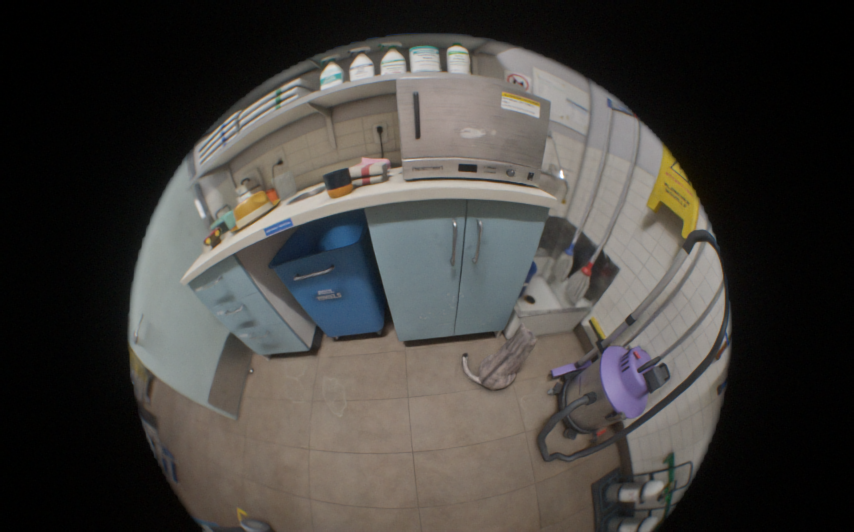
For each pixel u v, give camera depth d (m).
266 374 1.083
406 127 0.331
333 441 0.864
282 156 0.548
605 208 0.673
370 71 0.221
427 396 1.015
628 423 0.660
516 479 0.728
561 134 0.548
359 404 0.991
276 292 0.767
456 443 0.865
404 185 0.458
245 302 0.661
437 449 0.852
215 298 0.580
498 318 1.006
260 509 0.534
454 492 0.719
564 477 0.685
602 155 0.446
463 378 1.067
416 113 0.276
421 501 0.697
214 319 0.788
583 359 0.830
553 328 1.145
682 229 0.226
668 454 0.296
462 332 1.080
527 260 0.694
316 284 0.761
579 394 0.710
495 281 0.783
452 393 1.020
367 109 0.477
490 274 0.749
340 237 1.000
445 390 1.031
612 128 0.277
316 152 0.608
